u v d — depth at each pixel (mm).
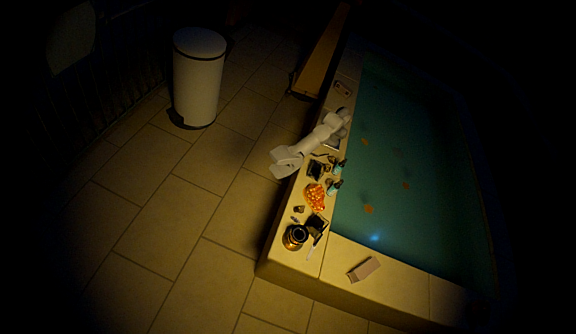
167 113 1946
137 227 1384
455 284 1262
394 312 1229
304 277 1186
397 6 2985
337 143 1576
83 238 1238
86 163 1484
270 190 1845
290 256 1071
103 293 1127
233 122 2125
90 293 1101
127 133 1717
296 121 2406
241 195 1741
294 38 3460
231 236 1549
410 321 1288
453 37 3118
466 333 1246
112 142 1635
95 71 1940
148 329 1112
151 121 1850
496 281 1397
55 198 1290
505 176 2445
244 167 1890
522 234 1964
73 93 1746
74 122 1614
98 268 1186
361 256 1185
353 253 1181
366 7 3119
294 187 1297
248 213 1679
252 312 1328
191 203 1587
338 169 1394
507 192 2333
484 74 3208
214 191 1689
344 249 1178
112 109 1791
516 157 2395
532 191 2047
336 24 2020
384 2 2991
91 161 1504
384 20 3170
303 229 1076
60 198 1302
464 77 3342
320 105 2458
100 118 1710
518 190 2215
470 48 3165
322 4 3251
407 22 3091
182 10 2978
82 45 1048
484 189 1917
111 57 2095
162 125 1863
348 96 1938
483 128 3101
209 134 1962
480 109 3295
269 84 2615
